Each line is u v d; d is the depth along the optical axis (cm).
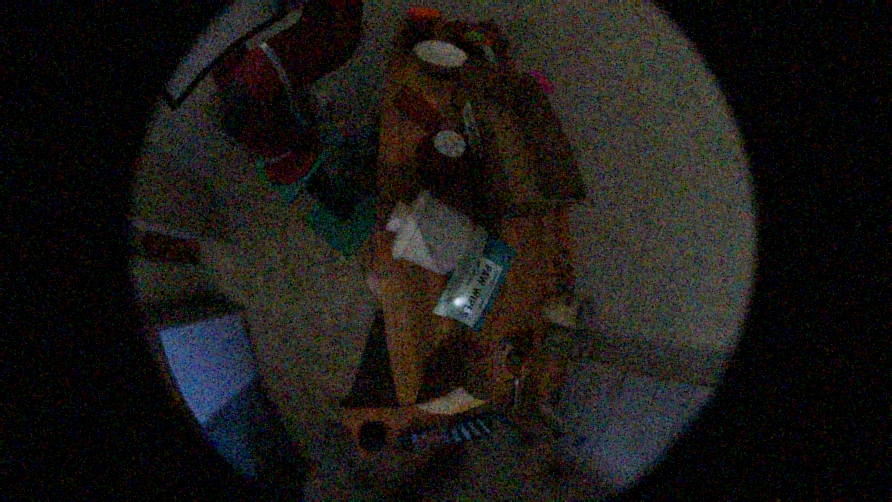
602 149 31.8
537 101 37.0
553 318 35.0
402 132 36.7
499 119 43.7
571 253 43.9
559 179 37.1
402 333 31.3
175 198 32.1
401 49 41.0
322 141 46.9
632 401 16.5
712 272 8.0
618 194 29.8
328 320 103.1
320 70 20.5
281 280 97.8
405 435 25.7
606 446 14.8
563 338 32.4
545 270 40.8
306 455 63.5
